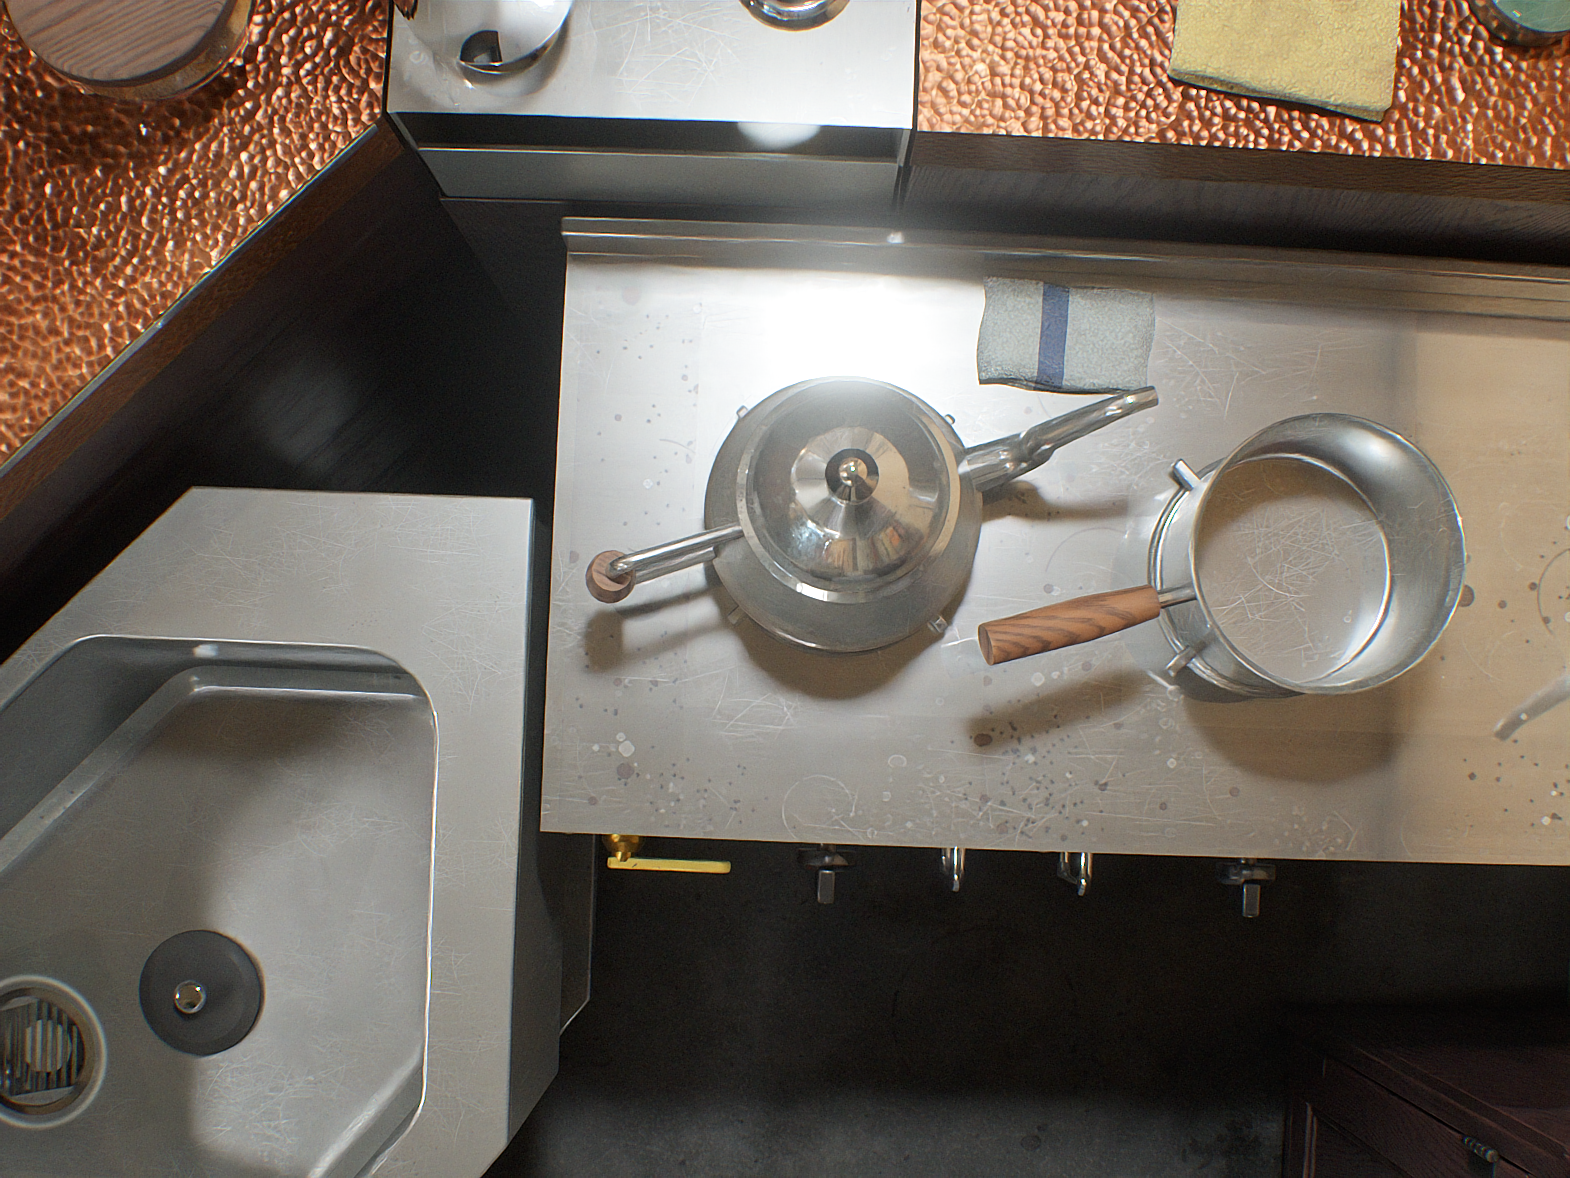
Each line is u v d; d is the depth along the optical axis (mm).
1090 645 1329
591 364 1338
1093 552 1332
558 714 1327
